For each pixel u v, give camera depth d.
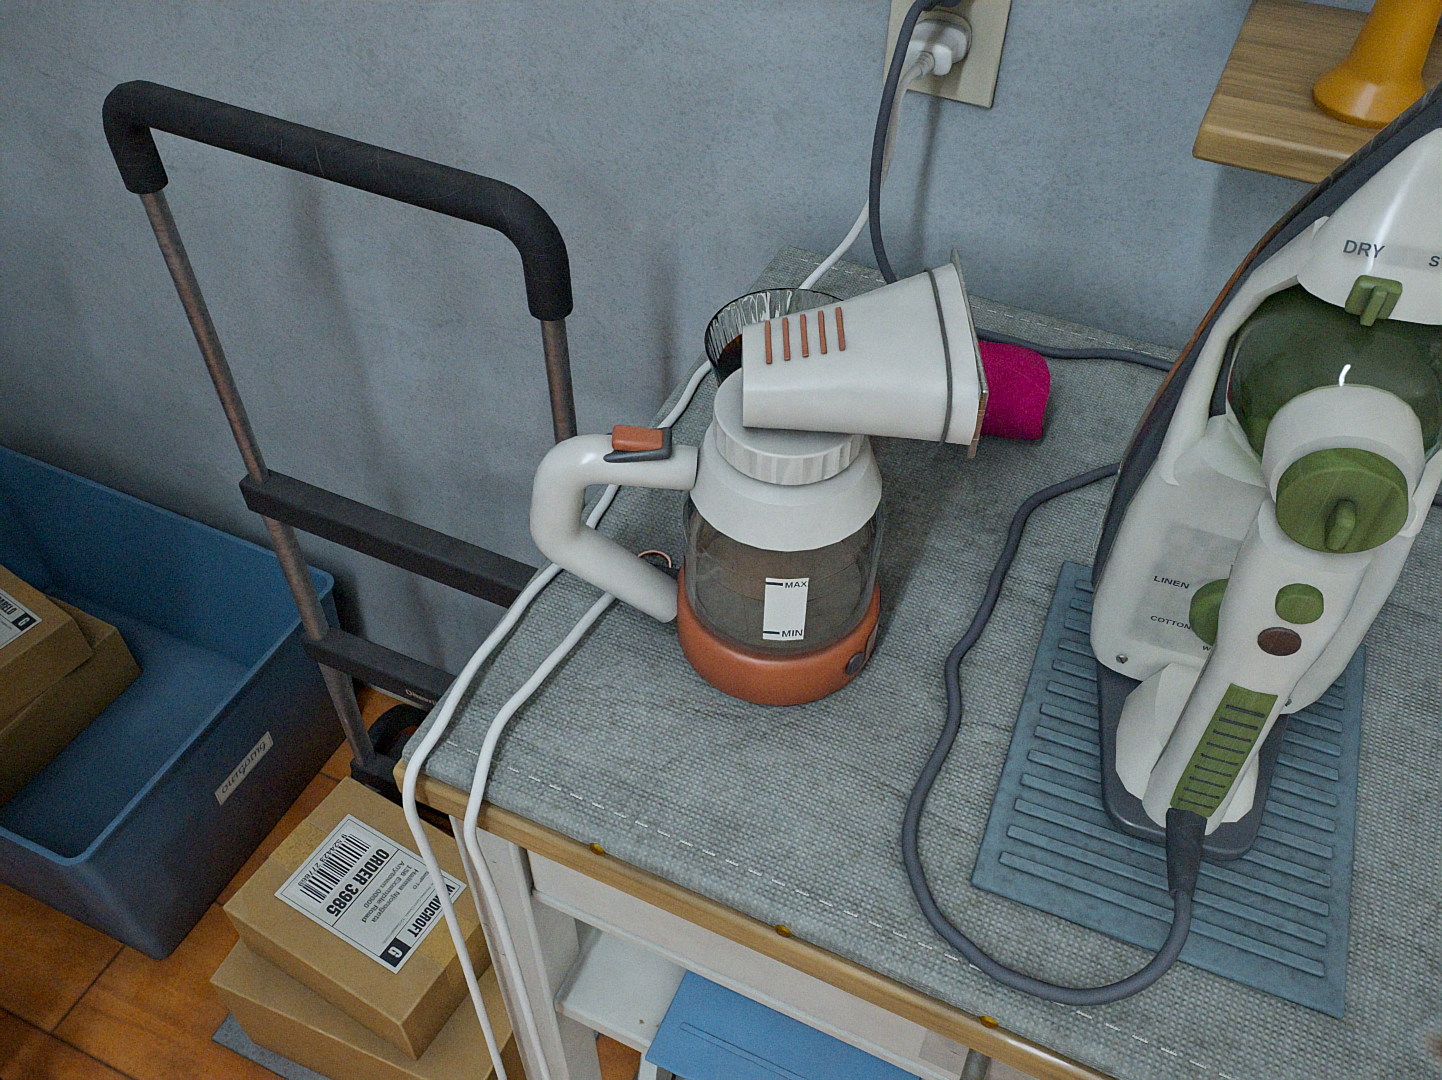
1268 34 0.620
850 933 0.517
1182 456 0.493
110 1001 1.386
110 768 1.582
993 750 0.578
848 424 0.486
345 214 1.071
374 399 1.239
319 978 1.164
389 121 0.976
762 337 0.494
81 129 1.146
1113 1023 0.493
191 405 1.396
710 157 0.870
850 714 0.591
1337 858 0.539
